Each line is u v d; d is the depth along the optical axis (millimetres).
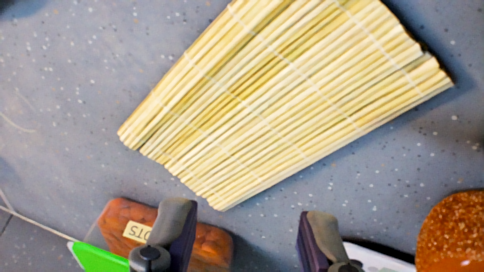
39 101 390
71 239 632
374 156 312
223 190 384
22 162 500
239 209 420
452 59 234
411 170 311
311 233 147
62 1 288
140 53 305
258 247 467
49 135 430
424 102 263
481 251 259
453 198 301
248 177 360
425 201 331
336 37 238
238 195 380
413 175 314
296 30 242
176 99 313
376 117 271
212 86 297
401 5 221
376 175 326
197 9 263
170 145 362
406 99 252
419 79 239
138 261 119
